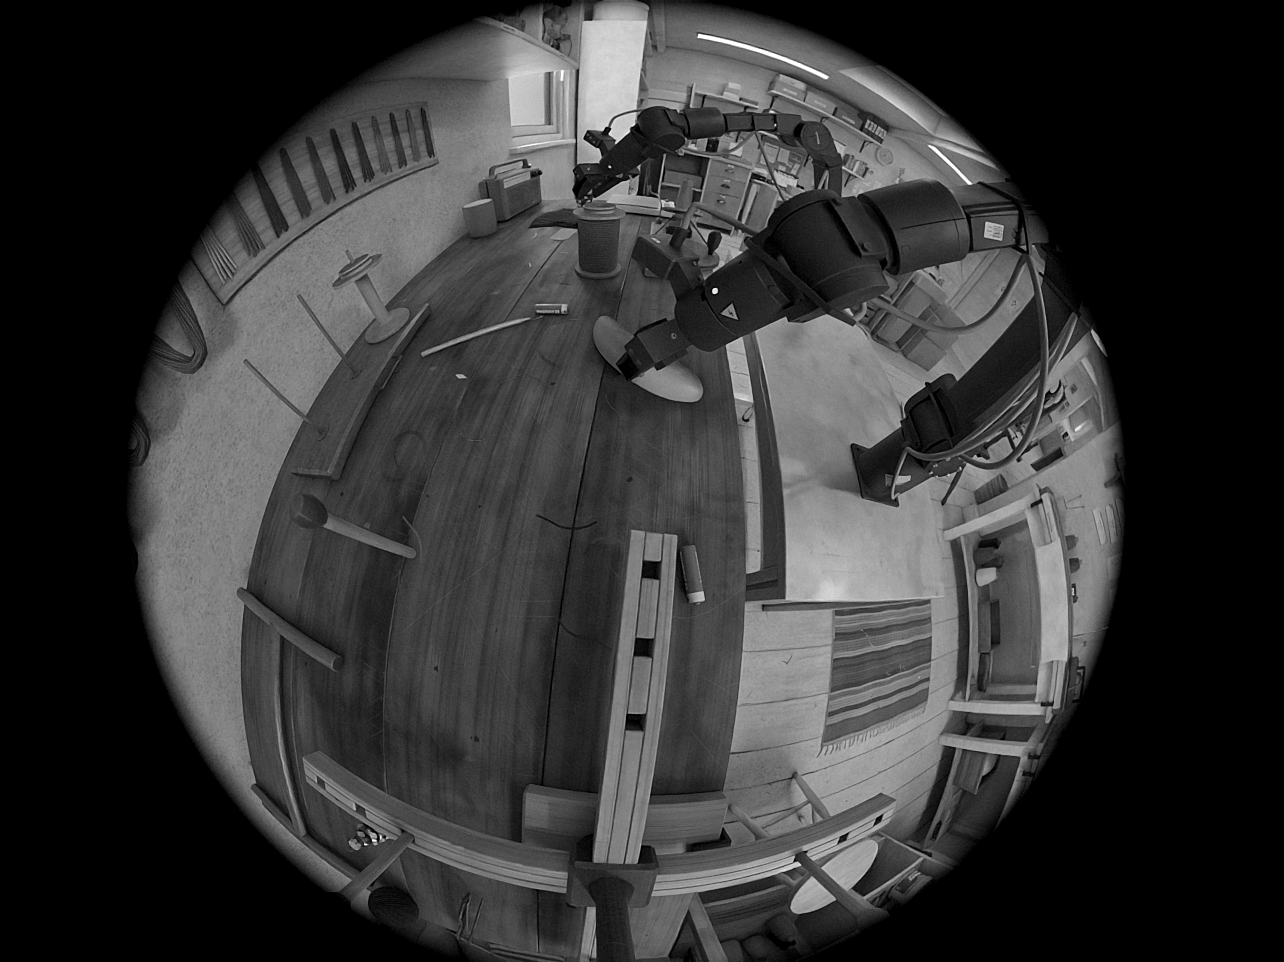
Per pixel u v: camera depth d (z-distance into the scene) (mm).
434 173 315
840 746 708
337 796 73
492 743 170
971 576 883
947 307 1218
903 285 1242
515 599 221
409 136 177
